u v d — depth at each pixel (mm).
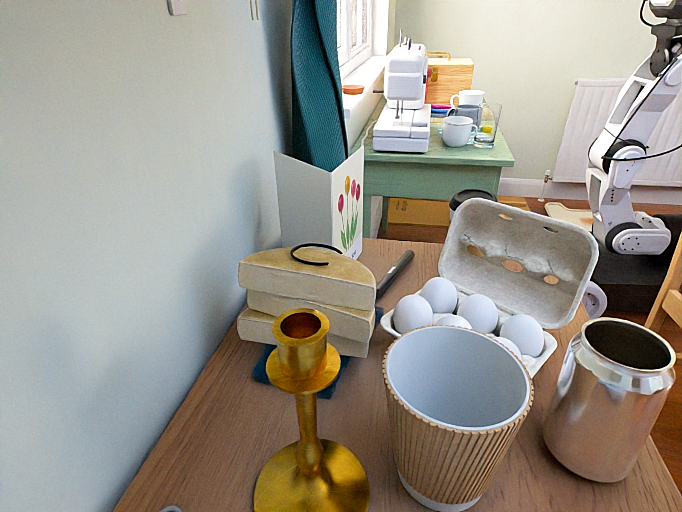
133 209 356
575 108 2544
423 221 2592
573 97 2526
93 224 315
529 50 2516
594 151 1701
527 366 408
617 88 2461
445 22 2522
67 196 290
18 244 259
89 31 299
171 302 424
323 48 648
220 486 355
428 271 632
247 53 551
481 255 617
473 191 615
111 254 336
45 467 294
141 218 367
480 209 516
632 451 330
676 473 1221
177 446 387
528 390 295
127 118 341
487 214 519
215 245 506
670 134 2528
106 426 349
